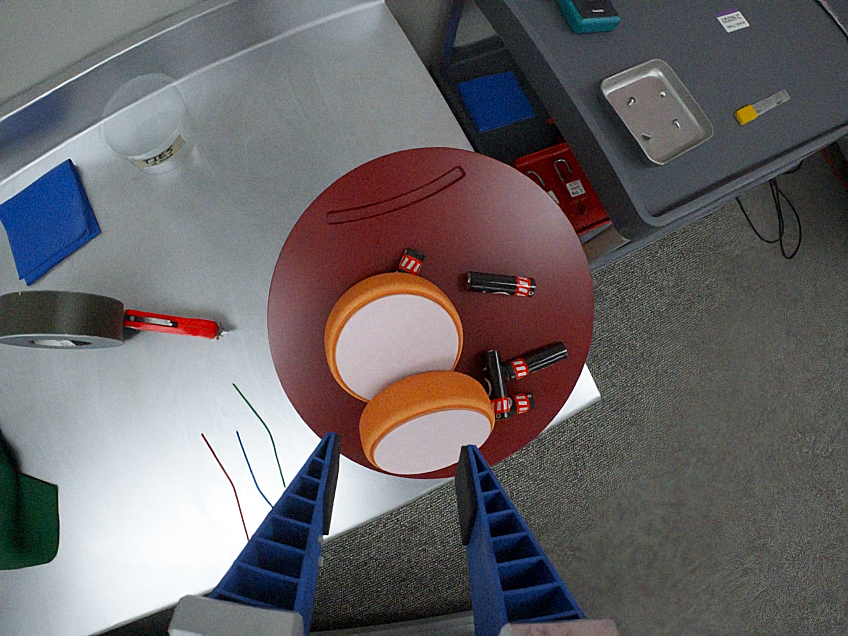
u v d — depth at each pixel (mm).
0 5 379
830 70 641
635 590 1332
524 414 380
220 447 540
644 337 1428
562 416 582
